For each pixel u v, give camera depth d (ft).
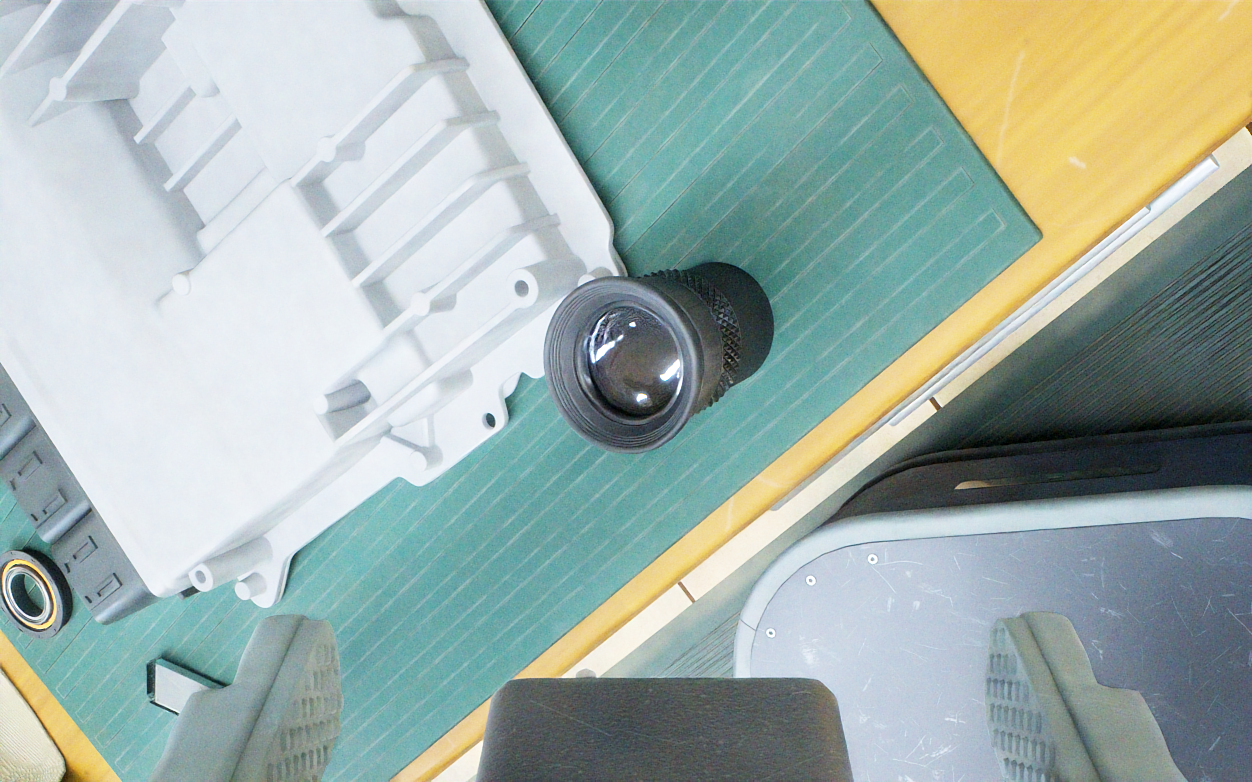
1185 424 3.873
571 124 1.324
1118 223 1.196
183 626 1.797
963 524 3.396
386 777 1.746
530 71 1.320
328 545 1.643
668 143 1.292
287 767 0.678
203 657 1.803
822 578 3.605
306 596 1.689
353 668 1.699
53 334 1.515
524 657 1.585
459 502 1.543
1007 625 0.743
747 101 1.246
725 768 0.414
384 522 1.597
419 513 1.570
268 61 1.350
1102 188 1.161
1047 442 3.816
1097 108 1.141
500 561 1.549
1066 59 1.137
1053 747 0.651
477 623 1.593
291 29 1.327
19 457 1.609
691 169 1.291
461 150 1.299
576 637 1.557
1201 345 3.780
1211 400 3.822
